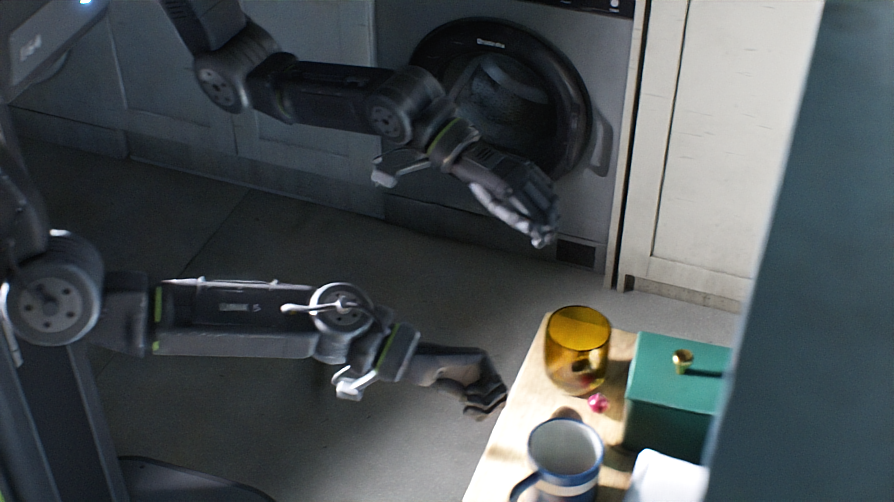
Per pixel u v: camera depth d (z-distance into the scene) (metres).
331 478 2.389
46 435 1.684
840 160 0.517
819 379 0.414
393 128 1.276
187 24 1.413
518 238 2.876
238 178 3.152
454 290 2.833
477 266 2.901
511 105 3.070
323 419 2.513
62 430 1.724
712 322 2.745
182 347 1.175
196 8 1.383
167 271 2.888
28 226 1.083
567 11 2.433
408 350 1.202
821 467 0.383
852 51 0.589
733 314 2.766
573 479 1.142
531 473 1.160
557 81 2.495
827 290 0.450
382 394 2.569
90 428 1.803
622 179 2.612
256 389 2.581
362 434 2.480
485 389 1.202
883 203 0.493
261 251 2.947
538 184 1.253
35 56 1.192
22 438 1.627
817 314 0.440
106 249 2.954
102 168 3.223
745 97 2.360
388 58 2.677
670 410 1.224
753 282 0.454
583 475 1.143
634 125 2.577
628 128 2.522
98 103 3.118
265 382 2.597
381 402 2.551
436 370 1.212
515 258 2.925
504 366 2.635
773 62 2.290
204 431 2.487
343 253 2.941
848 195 0.497
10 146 1.475
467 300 2.805
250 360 2.650
